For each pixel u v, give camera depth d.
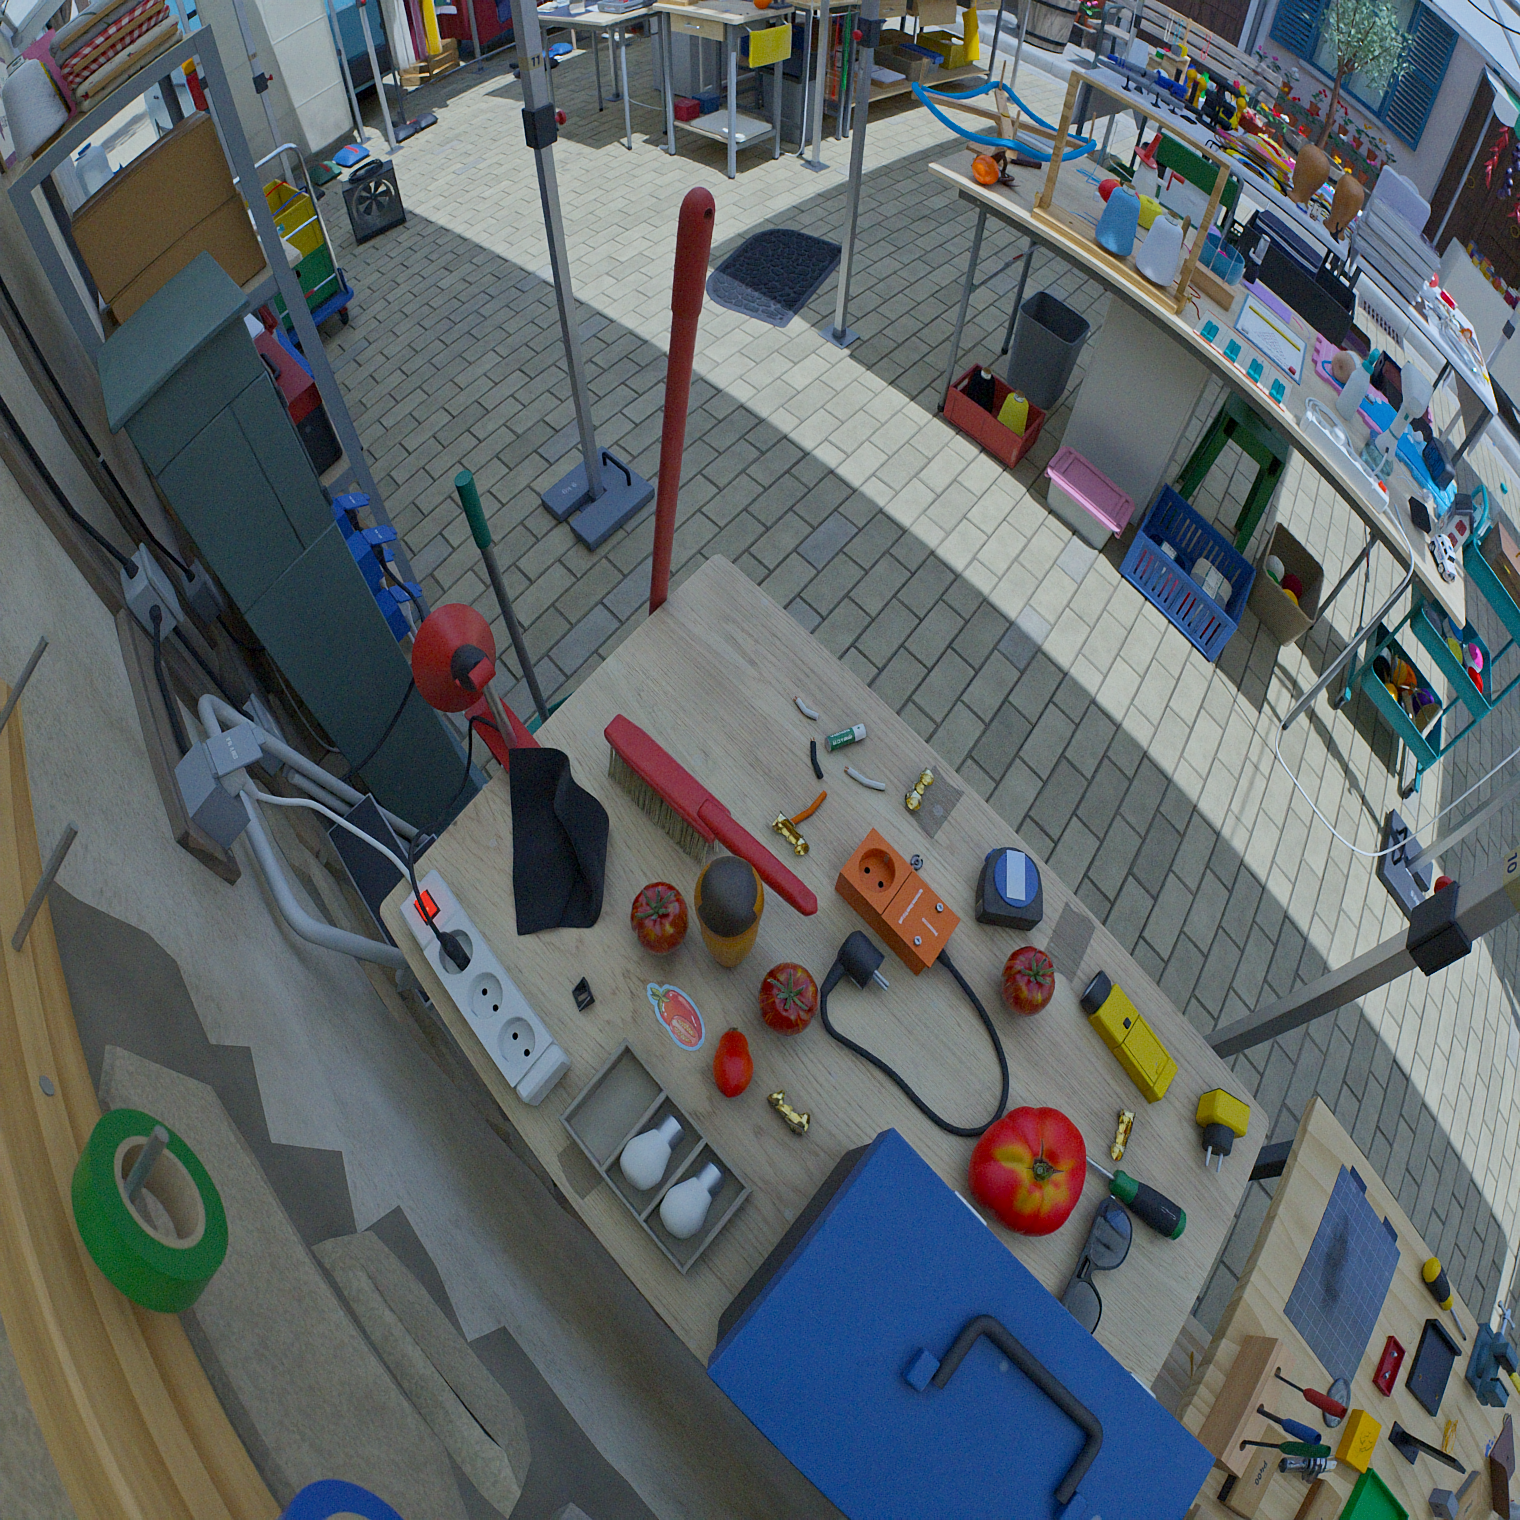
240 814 0.586
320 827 1.240
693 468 2.072
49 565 0.450
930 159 3.113
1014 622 1.870
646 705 0.818
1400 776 1.710
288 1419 0.218
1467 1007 1.397
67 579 0.491
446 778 1.539
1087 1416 0.378
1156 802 1.667
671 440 0.628
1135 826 1.643
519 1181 0.920
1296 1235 0.590
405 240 2.812
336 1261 0.369
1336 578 2.032
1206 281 1.363
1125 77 2.199
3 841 0.207
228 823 0.577
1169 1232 0.571
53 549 0.477
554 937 0.718
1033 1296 0.426
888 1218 0.452
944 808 0.772
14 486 0.410
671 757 0.726
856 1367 0.414
